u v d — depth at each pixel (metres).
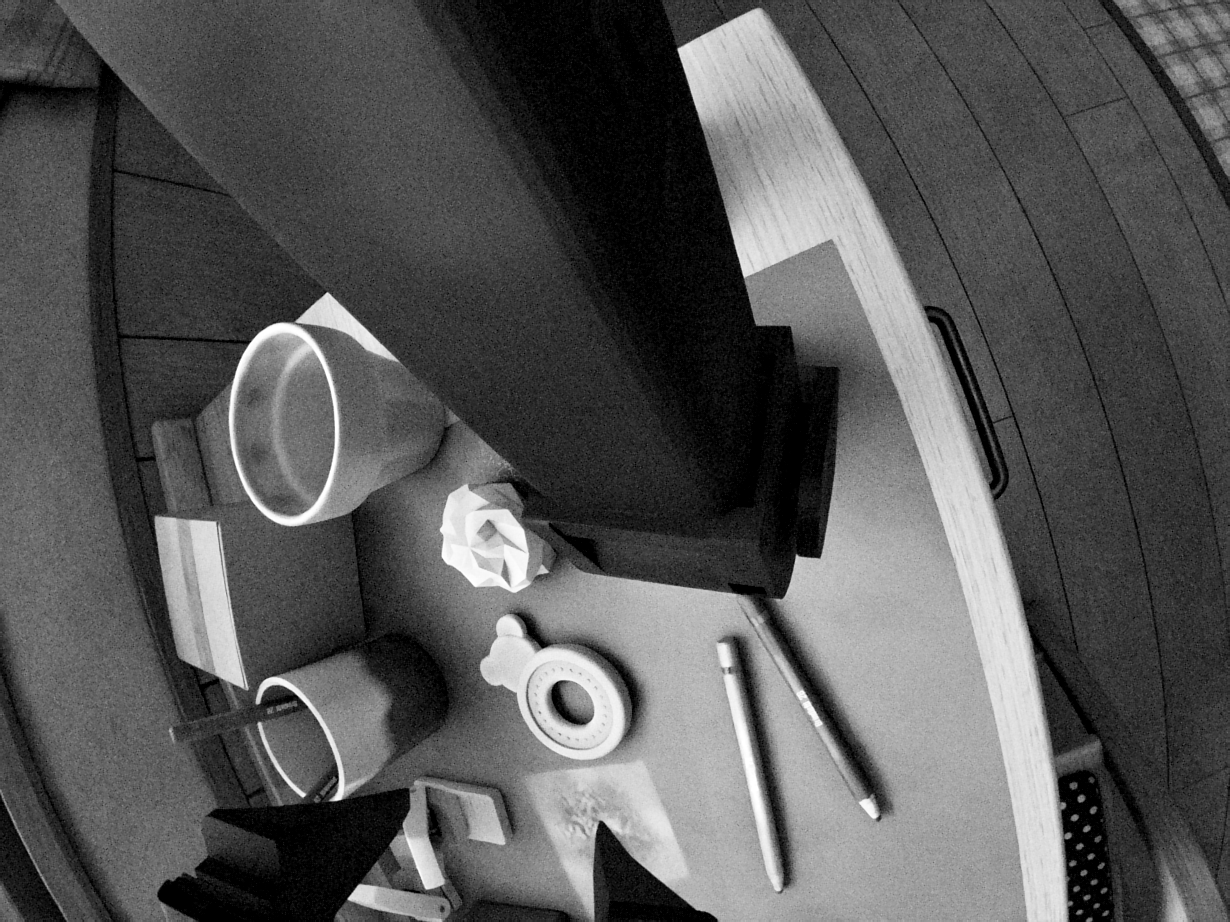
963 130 0.815
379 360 0.297
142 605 0.391
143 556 0.400
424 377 0.097
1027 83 0.754
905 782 0.258
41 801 0.245
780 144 0.252
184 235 0.514
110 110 0.427
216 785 0.385
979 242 0.834
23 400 0.330
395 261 0.068
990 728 0.240
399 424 0.295
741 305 0.116
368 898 0.338
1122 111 0.690
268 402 0.303
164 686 0.384
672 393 0.088
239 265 0.577
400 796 0.194
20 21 0.225
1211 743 0.711
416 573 0.366
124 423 0.414
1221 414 0.689
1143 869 0.762
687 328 0.084
